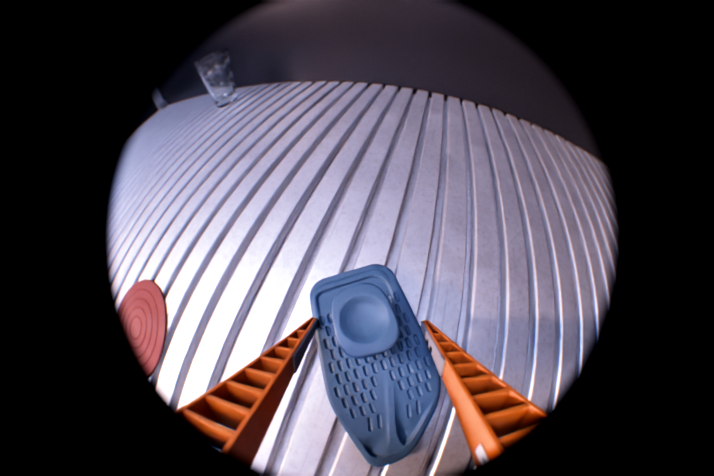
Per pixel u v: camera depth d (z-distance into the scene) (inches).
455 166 9.01
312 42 12.86
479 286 5.99
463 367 2.94
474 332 5.25
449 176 8.63
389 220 7.38
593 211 7.72
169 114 17.52
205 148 10.84
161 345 4.69
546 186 8.54
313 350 5.45
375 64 13.63
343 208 7.70
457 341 5.57
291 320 5.58
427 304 6.23
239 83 17.34
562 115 10.68
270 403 2.26
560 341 4.74
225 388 2.21
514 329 5.16
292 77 16.11
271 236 7.11
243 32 12.11
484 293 5.86
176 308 5.55
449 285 6.06
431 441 3.75
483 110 12.92
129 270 6.40
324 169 9.36
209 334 5.21
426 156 9.37
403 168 8.88
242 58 14.66
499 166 9.17
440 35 10.20
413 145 9.86
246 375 2.67
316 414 4.22
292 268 6.45
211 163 9.81
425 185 8.31
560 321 5.10
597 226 7.16
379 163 9.07
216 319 5.48
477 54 10.39
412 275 6.27
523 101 11.68
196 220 7.63
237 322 5.62
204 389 4.26
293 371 3.29
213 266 6.47
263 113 12.72
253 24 11.44
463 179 8.54
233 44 13.22
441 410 4.51
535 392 3.99
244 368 2.68
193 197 8.42
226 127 12.14
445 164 9.69
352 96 13.47
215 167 9.74
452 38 10.09
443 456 3.42
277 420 4.05
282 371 2.83
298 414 4.52
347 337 4.14
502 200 7.91
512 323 5.27
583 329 4.72
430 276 6.73
